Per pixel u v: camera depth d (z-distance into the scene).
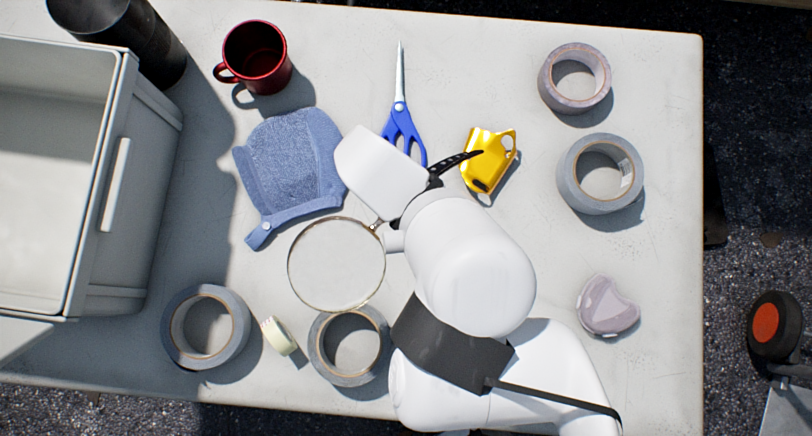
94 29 0.820
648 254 0.850
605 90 0.855
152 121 0.787
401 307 0.839
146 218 0.809
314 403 0.817
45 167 0.872
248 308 0.839
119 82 0.684
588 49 0.867
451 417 0.404
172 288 0.846
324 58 0.906
